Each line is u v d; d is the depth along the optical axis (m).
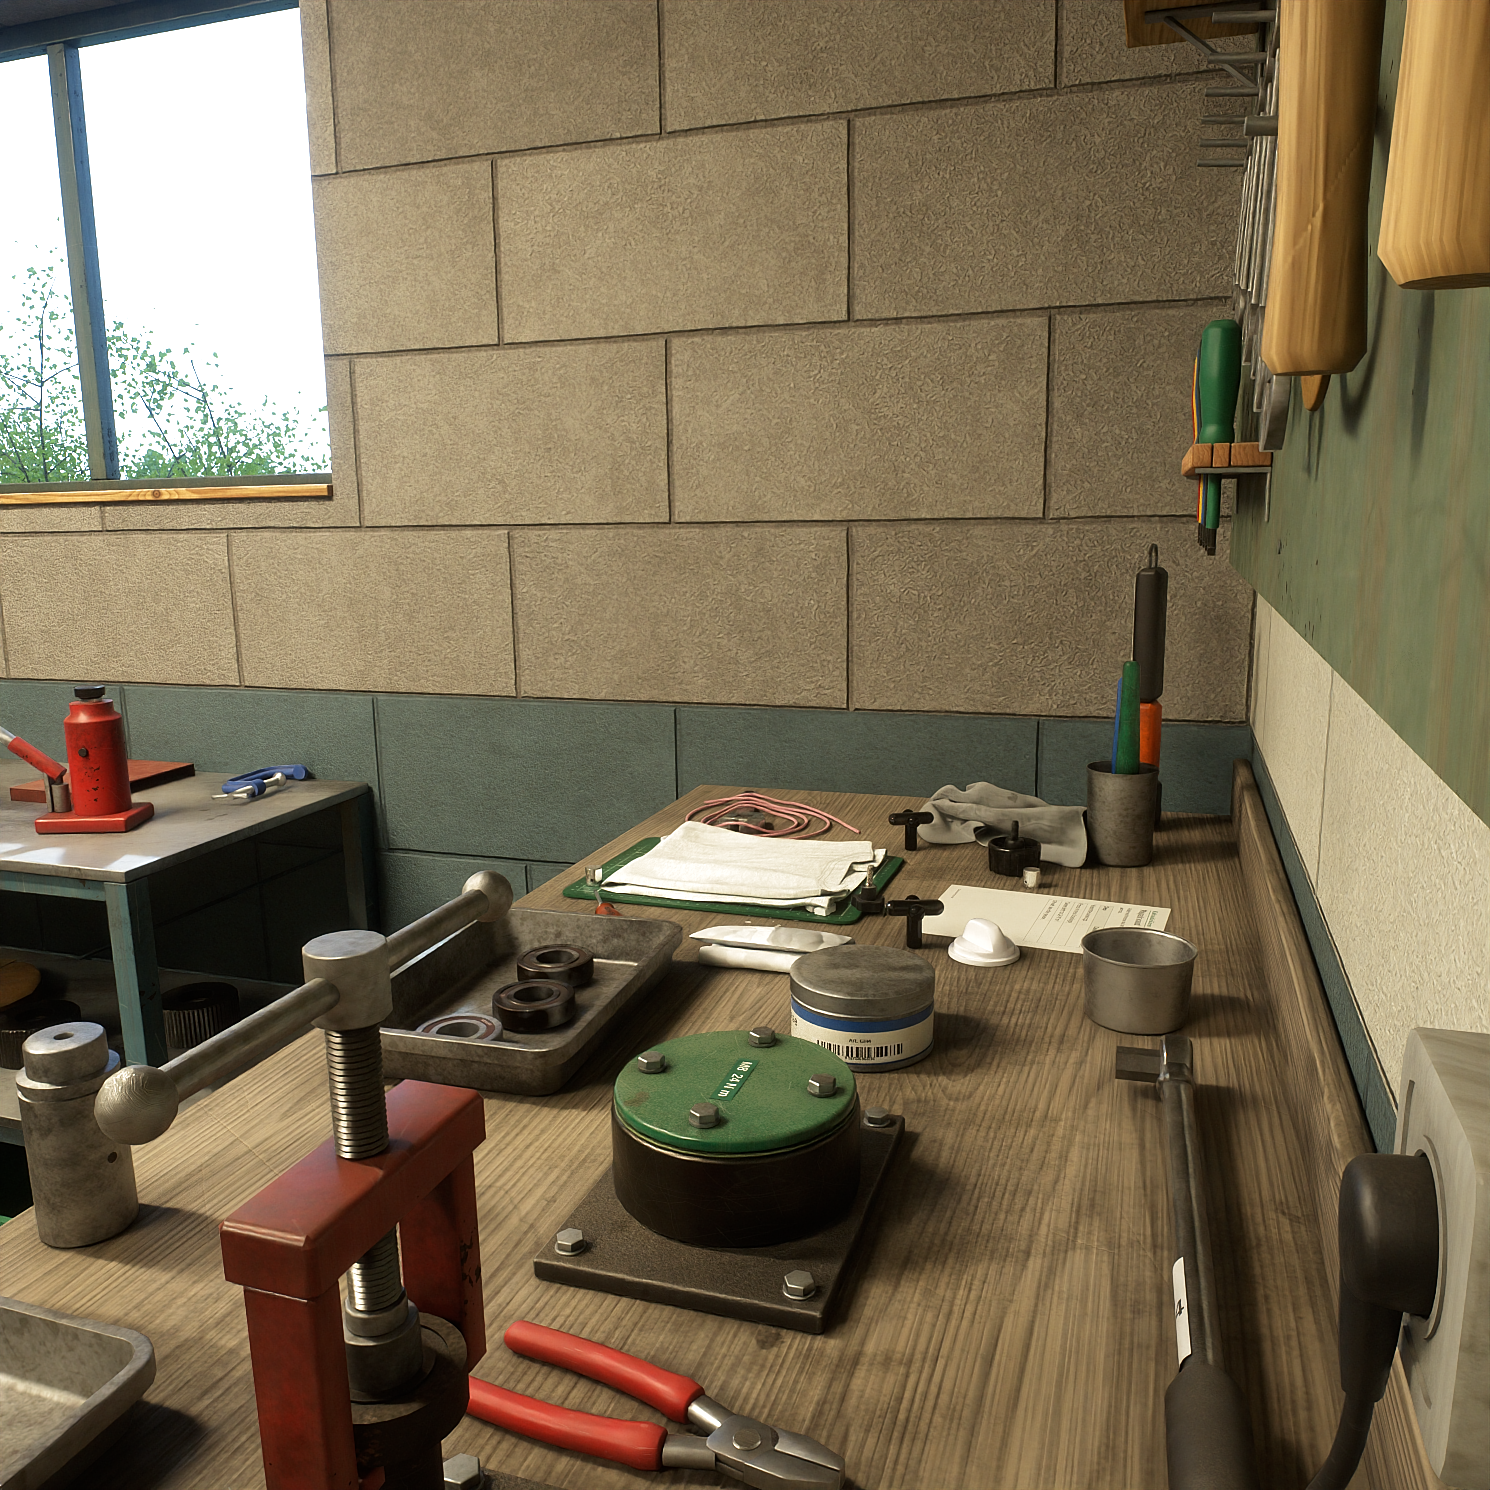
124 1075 0.279
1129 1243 0.641
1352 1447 0.317
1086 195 1.465
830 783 1.703
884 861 1.315
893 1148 0.723
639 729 1.780
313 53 1.746
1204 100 1.407
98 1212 0.651
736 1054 0.706
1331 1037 0.717
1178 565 1.510
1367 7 0.369
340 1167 0.356
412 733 1.903
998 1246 0.641
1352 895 0.714
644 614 1.745
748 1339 0.573
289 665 1.952
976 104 1.484
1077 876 1.264
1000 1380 0.542
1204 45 1.186
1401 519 0.416
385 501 1.843
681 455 1.684
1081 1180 0.701
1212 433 1.003
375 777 1.939
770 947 1.023
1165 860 1.314
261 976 2.088
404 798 1.929
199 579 1.977
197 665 2.010
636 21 1.594
